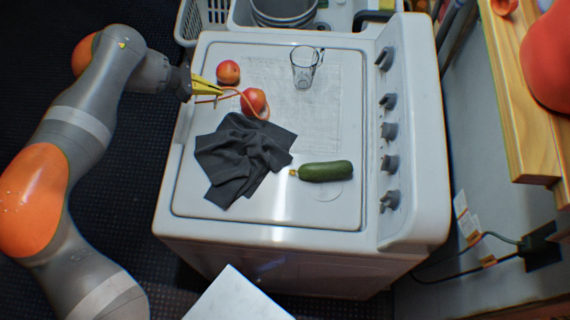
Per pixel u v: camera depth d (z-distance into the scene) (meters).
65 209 0.674
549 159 0.326
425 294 1.330
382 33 1.198
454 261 1.100
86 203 1.999
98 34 0.834
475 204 0.993
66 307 0.597
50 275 0.651
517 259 0.765
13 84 2.354
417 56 1.013
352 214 1.001
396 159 0.941
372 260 1.016
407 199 0.869
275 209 1.009
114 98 0.792
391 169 0.941
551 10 0.314
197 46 1.257
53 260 0.672
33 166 0.632
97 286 0.613
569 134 0.337
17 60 2.441
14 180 0.605
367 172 1.057
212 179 1.035
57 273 0.645
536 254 0.691
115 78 0.787
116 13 2.595
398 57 1.056
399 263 1.023
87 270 0.627
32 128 2.207
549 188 0.345
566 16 0.292
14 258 0.637
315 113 1.131
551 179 0.325
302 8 1.625
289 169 1.044
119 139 2.163
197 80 1.004
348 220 0.994
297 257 1.060
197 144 1.087
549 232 0.660
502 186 0.856
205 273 1.459
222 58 1.227
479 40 1.032
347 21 1.724
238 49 1.243
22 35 2.538
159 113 2.232
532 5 0.407
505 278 0.805
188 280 1.824
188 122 1.183
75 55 0.844
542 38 0.324
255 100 1.076
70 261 0.660
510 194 0.818
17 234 0.591
